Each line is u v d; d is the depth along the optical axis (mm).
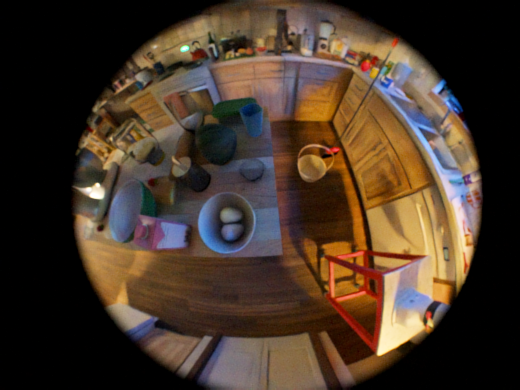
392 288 334
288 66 857
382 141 789
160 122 1156
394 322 275
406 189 636
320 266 1078
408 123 509
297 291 1002
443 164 531
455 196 346
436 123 544
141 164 359
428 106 559
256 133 377
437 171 393
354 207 1264
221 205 295
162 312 831
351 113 1087
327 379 319
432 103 518
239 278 1035
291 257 1108
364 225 1200
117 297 774
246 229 288
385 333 266
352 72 867
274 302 966
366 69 710
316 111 1422
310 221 1217
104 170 316
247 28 697
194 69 724
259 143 388
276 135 1559
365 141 994
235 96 1128
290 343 728
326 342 652
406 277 343
